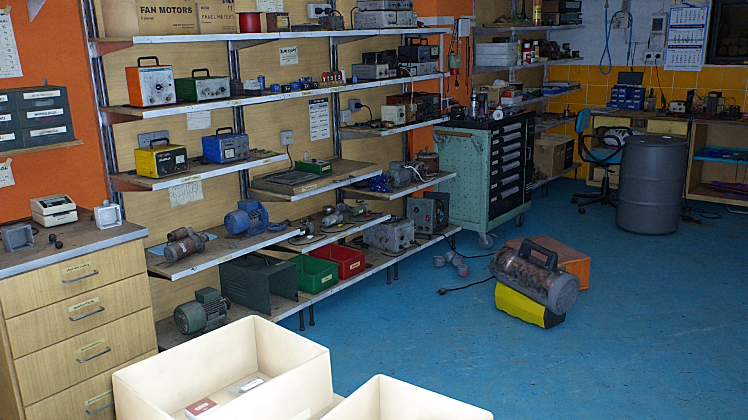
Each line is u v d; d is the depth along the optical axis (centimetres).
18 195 264.9
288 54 368.3
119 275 243.5
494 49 518.6
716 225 506.7
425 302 379.2
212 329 310.6
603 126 564.2
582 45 636.6
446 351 321.3
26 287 216.2
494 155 448.2
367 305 377.2
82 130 282.1
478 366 306.3
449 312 365.1
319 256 378.9
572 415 266.0
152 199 312.1
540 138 660.3
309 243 347.7
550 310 335.0
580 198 595.5
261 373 146.8
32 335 220.5
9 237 226.1
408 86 465.9
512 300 351.9
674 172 469.7
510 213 484.2
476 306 372.0
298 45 373.5
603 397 278.2
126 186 284.6
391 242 409.7
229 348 140.5
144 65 297.4
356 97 422.9
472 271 425.2
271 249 358.2
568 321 350.1
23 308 216.5
